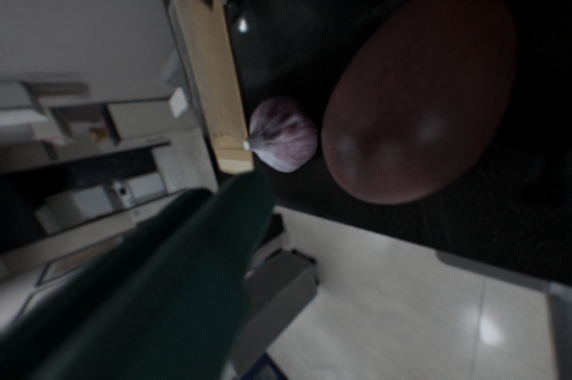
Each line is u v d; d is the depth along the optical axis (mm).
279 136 129
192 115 1988
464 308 937
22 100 942
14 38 638
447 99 53
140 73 1130
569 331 513
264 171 220
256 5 152
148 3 607
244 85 195
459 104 53
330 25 117
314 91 140
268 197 64
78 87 1147
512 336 835
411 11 58
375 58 62
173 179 4903
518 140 79
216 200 51
